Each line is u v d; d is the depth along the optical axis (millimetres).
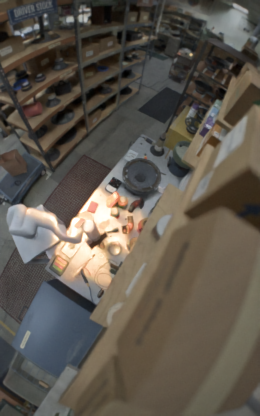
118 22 1117
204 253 129
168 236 268
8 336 1424
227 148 218
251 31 2058
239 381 93
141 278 244
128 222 1171
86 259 1095
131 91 2742
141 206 1218
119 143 2457
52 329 882
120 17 1039
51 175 2141
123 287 475
